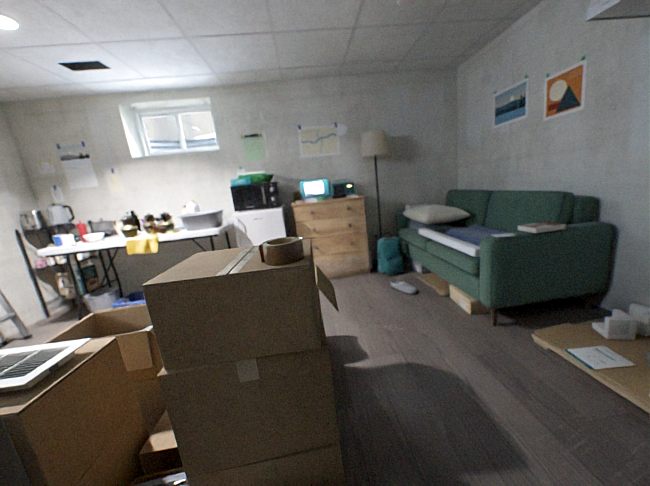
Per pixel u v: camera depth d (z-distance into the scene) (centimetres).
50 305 266.0
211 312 60.8
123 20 163.3
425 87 297.3
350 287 259.2
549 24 188.1
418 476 90.4
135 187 284.7
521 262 157.1
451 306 201.3
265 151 292.0
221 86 274.6
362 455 99.4
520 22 210.7
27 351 78.8
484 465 91.5
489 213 230.6
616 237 164.2
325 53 232.4
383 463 95.8
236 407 66.1
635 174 150.8
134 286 305.5
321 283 118.0
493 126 253.5
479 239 190.8
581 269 162.8
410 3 173.9
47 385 67.4
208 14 166.4
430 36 223.6
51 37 171.5
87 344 85.9
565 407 109.5
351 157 303.7
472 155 290.0
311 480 73.2
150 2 151.2
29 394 64.7
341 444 104.5
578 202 167.2
